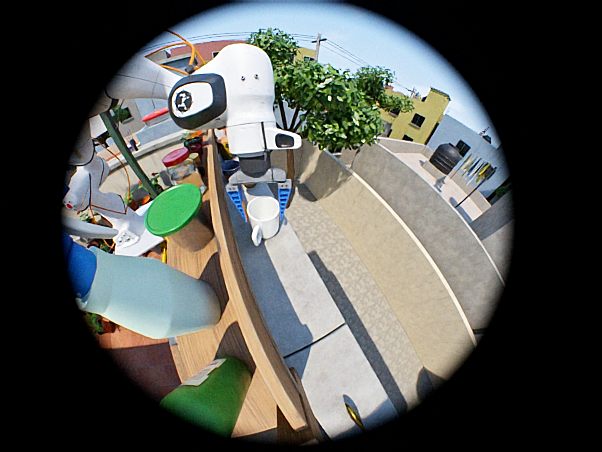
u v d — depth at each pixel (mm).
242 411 92
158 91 151
